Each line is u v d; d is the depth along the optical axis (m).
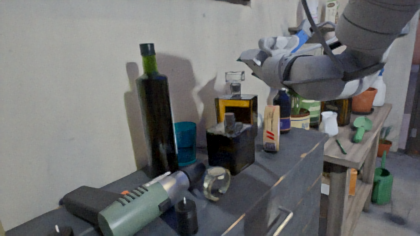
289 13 1.110
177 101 0.672
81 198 0.404
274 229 0.524
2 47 0.380
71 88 0.464
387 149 2.248
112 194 0.407
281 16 1.056
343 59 0.312
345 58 0.314
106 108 0.522
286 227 0.579
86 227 0.397
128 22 0.531
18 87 0.402
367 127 1.033
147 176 0.551
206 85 0.752
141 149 0.604
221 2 0.750
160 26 0.595
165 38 0.612
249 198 0.439
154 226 0.386
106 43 0.502
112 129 0.539
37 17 0.408
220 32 0.767
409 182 1.867
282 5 1.049
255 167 0.552
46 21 0.418
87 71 0.481
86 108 0.490
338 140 0.922
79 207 0.391
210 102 0.778
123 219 0.339
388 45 0.265
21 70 0.402
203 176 0.531
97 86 0.501
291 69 0.384
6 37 0.382
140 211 0.358
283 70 0.414
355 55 0.319
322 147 0.717
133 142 0.584
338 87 0.307
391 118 2.332
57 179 0.468
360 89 0.322
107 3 0.492
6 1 0.376
